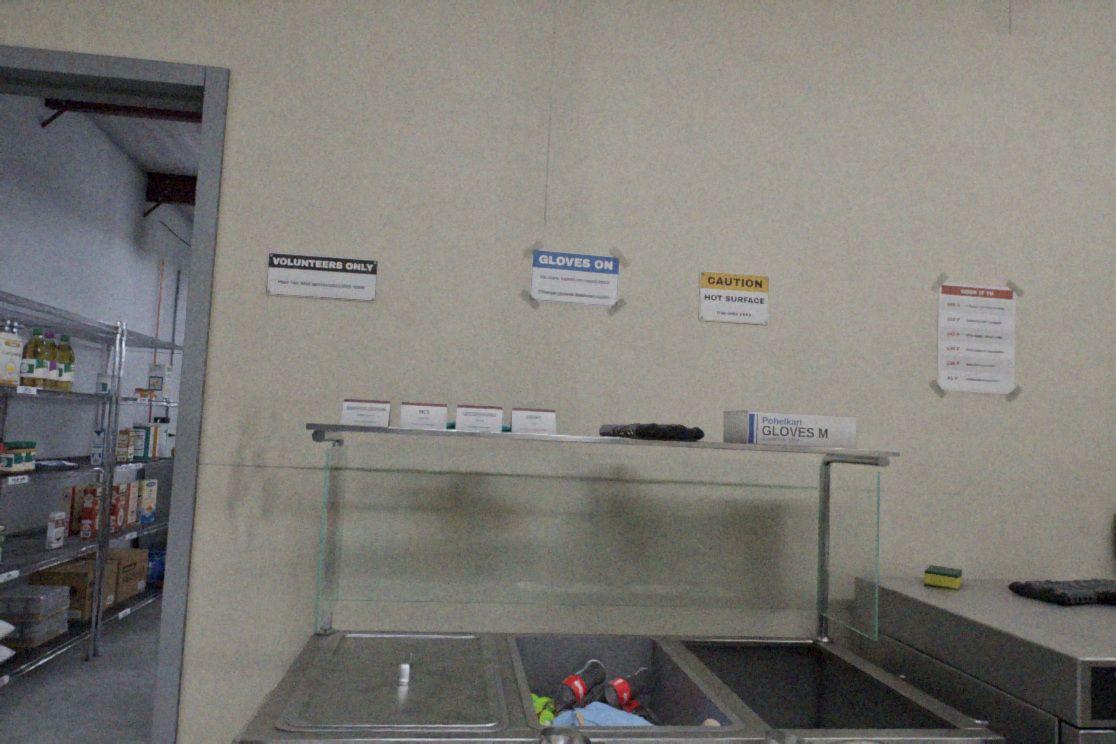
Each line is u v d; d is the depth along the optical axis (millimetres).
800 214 1963
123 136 5336
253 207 1791
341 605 1757
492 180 1867
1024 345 2018
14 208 4303
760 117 1966
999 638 1365
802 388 1932
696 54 1955
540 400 1846
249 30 1817
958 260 2010
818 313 1951
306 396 1778
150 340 4964
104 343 5334
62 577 4288
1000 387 2000
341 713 1197
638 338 1887
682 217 1922
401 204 1835
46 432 4772
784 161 1967
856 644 1836
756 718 1261
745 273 1933
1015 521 1982
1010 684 1332
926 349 1982
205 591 1722
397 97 1851
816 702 1788
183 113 4652
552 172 1887
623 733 1170
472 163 1864
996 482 1982
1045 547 1988
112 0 1782
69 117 4835
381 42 1855
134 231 5875
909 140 2015
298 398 1776
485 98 1878
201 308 1750
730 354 1914
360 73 1844
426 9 1874
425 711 1223
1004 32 2072
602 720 1452
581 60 1916
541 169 1884
